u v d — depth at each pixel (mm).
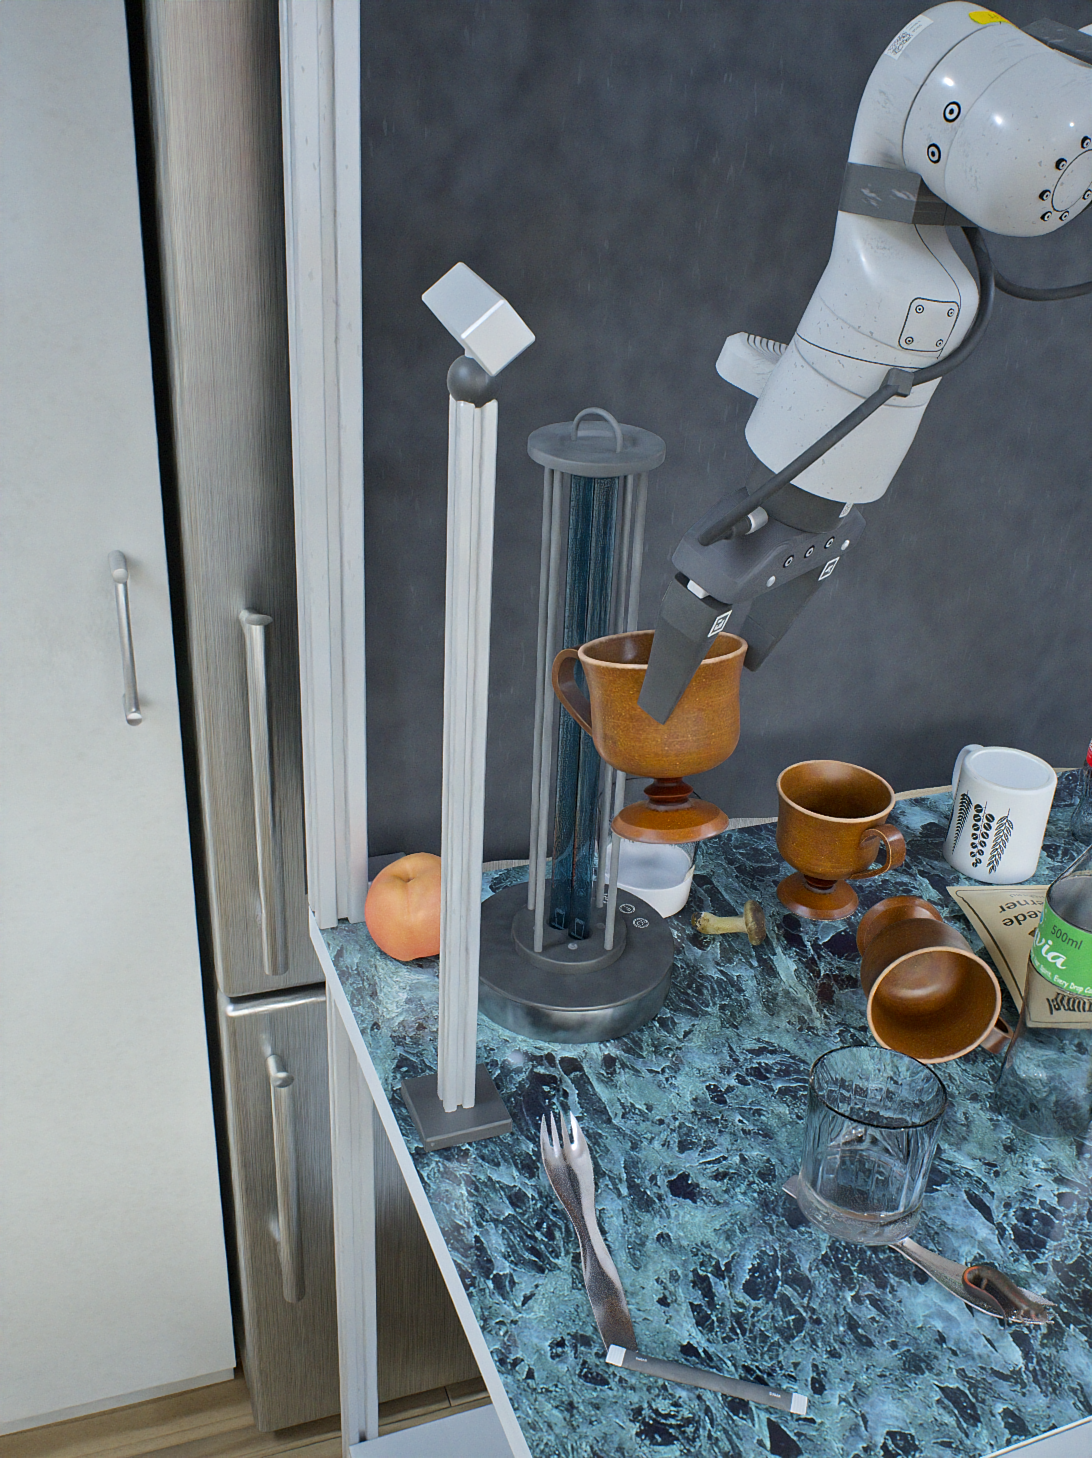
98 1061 1391
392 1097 975
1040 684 1368
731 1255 870
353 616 1017
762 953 1137
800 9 979
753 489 706
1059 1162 951
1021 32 576
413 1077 993
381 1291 1602
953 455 1204
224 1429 1702
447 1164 924
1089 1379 803
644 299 1041
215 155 997
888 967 1001
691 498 1128
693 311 1056
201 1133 1477
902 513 1213
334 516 986
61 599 1164
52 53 980
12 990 1321
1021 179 559
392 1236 1566
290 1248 1437
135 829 1286
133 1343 1587
